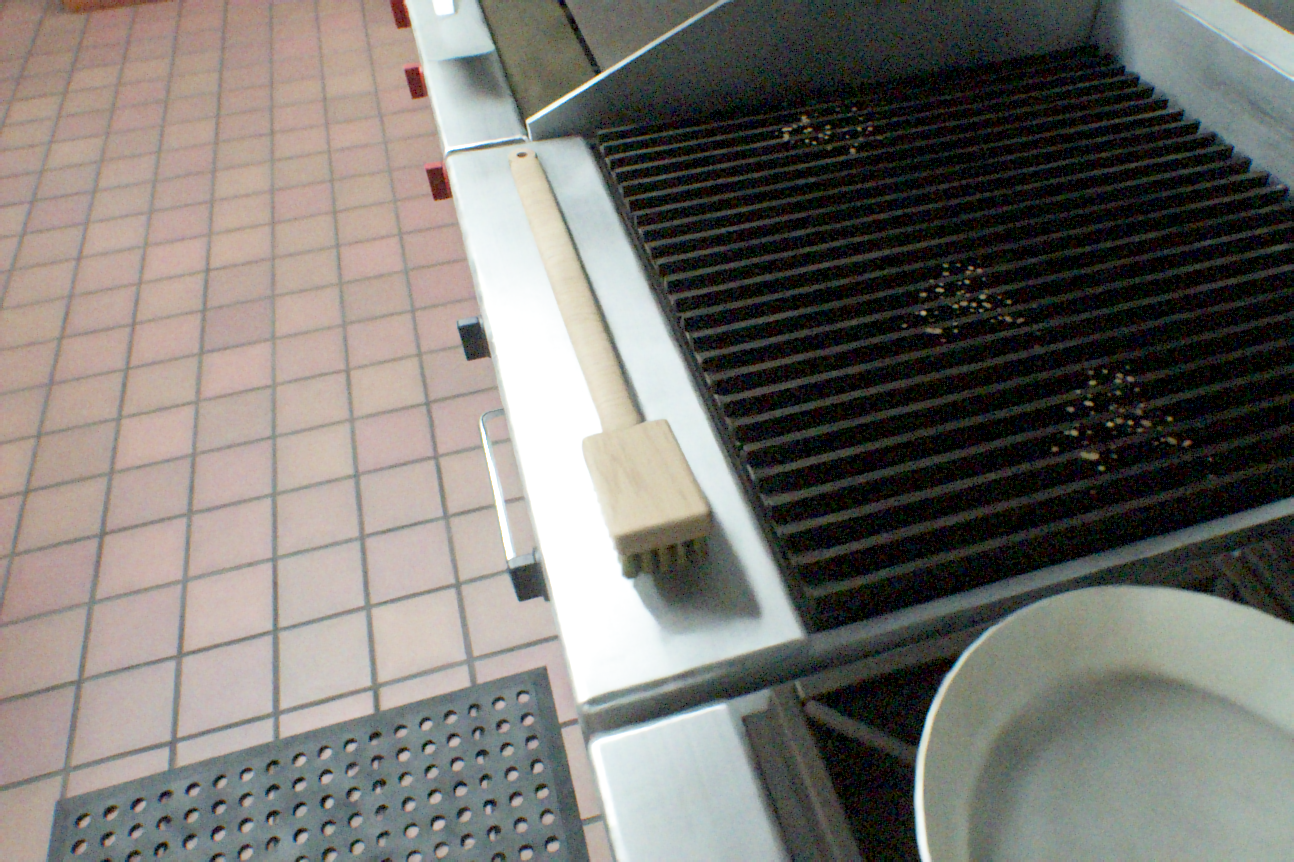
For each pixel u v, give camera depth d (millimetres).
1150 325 692
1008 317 709
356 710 1479
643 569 544
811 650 539
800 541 579
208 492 1788
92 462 1847
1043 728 465
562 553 577
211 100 2833
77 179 2549
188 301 2182
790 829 471
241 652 1553
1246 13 873
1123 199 824
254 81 2909
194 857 1323
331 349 2057
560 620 547
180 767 1419
